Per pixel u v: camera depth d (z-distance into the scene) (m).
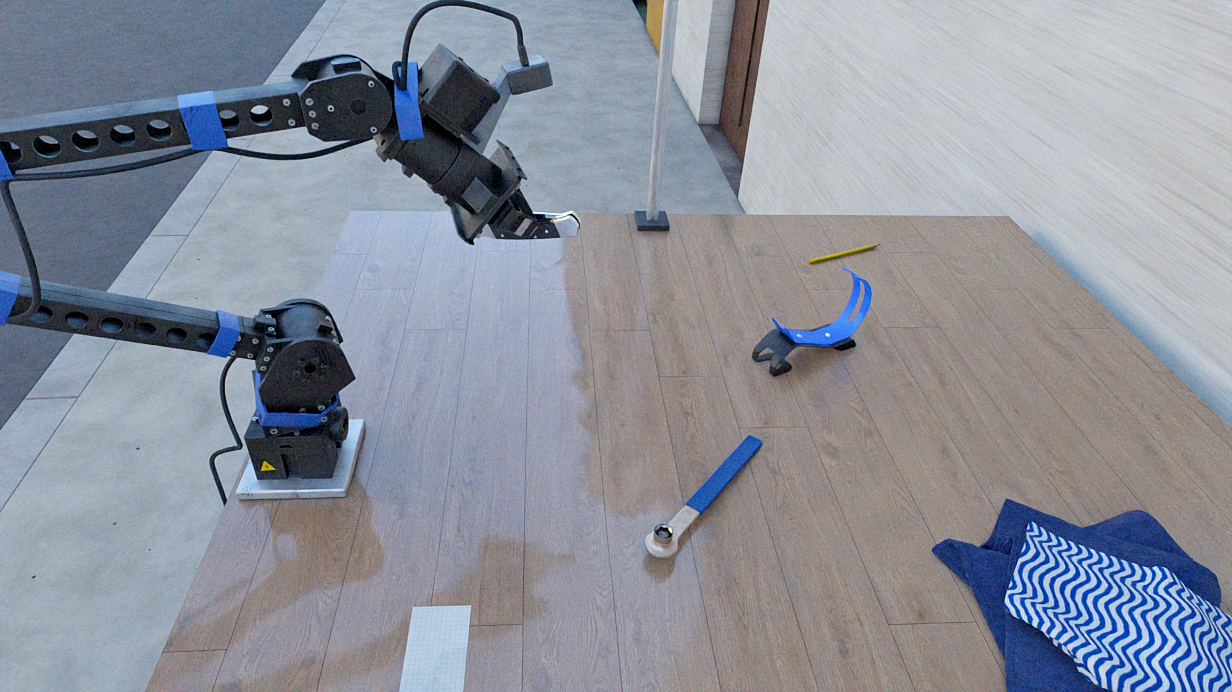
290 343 0.796
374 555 0.829
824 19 2.582
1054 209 1.503
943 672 0.750
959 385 1.110
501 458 0.952
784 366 1.125
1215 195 1.161
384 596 0.789
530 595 0.797
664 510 0.897
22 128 0.617
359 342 1.128
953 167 1.843
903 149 2.077
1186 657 0.726
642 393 1.064
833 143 2.532
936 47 1.906
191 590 0.785
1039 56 1.536
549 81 0.758
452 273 1.292
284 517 0.865
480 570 0.819
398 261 1.315
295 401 0.833
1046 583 0.810
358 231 1.391
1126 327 1.334
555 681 0.724
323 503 0.883
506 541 0.851
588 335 1.168
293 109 0.692
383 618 0.769
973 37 1.753
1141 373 1.153
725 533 0.874
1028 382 1.123
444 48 0.744
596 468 0.946
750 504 0.910
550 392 1.057
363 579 0.804
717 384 1.087
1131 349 1.202
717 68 4.222
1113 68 1.350
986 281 1.348
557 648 0.751
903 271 1.364
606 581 0.815
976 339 1.205
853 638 0.775
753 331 1.195
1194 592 0.815
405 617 0.771
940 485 0.950
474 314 1.199
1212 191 1.165
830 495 0.928
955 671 0.751
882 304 1.274
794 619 0.789
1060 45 1.477
